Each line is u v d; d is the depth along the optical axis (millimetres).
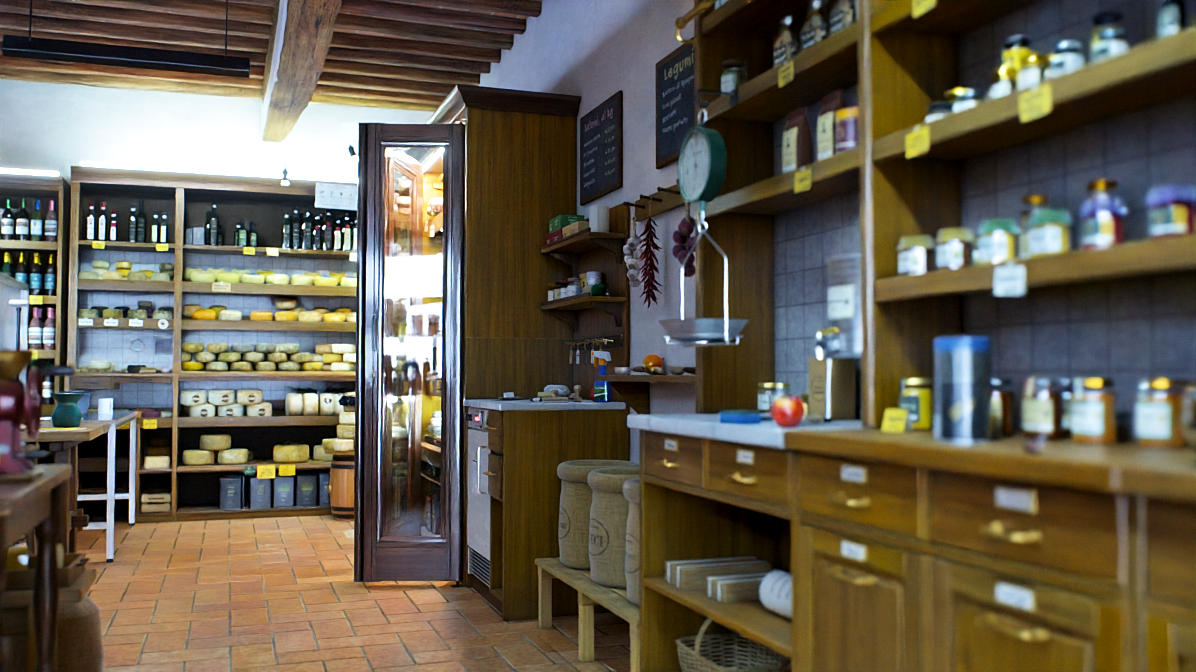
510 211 5004
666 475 2892
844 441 2009
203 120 7531
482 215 4955
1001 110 1929
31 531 4199
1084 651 1476
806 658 2182
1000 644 1638
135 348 7290
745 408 3182
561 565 3982
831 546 2100
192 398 7032
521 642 3853
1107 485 1403
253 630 4013
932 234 2375
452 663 3569
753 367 3197
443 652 3709
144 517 6876
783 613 2525
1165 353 1872
